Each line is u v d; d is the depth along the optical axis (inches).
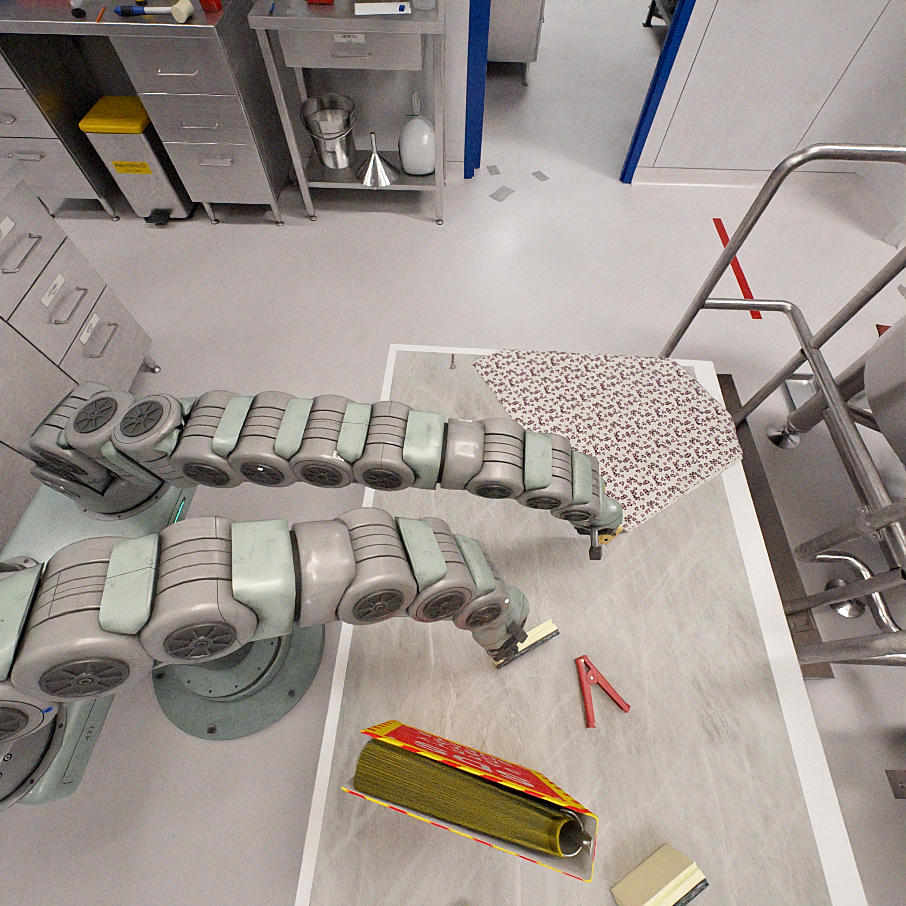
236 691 51.67
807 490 70.76
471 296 91.23
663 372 44.17
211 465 21.64
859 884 26.07
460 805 18.19
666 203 107.12
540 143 119.60
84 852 48.90
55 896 47.17
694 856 26.54
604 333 86.61
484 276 94.16
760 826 27.24
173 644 13.11
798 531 67.45
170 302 89.67
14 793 24.11
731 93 94.09
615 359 44.84
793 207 106.78
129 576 13.15
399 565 15.95
